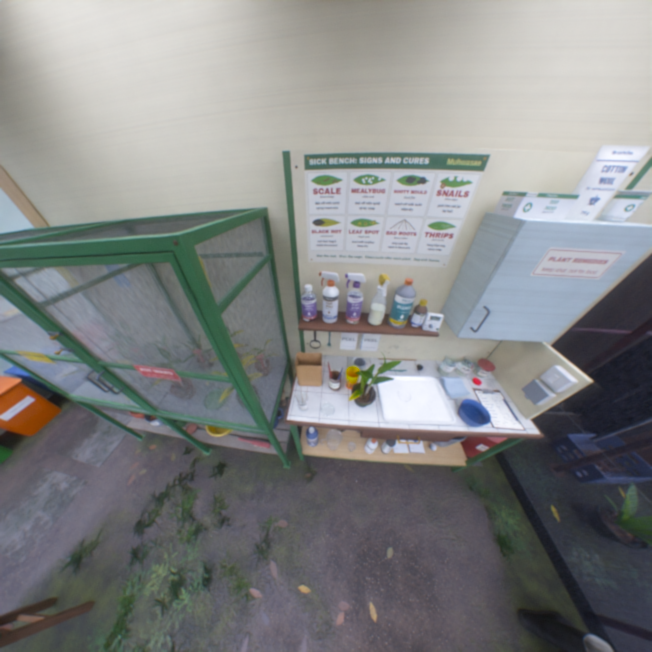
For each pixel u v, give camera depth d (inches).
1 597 33.09
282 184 27.53
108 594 34.43
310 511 46.69
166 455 57.37
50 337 21.59
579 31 15.27
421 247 29.33
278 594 35.31
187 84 20.89
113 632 30.61
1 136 25.46
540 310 25.85
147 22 17.76
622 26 14.70
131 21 17.76
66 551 39.06
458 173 22.54
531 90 18.17
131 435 62.16
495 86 18.41
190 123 23.41
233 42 18.42
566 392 26.71
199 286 15.33
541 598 32.80
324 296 33.23
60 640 29.70
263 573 37.74
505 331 29.10
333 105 21.20
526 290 24.19
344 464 55.68
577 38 15.54
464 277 29.67
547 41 15.95
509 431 31.38
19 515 43.59
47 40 18.88
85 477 51.46
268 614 33.20
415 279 33.12
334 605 34.02
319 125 22.60
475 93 18.99
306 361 41.25
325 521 44.97
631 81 16.60
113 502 47.03
